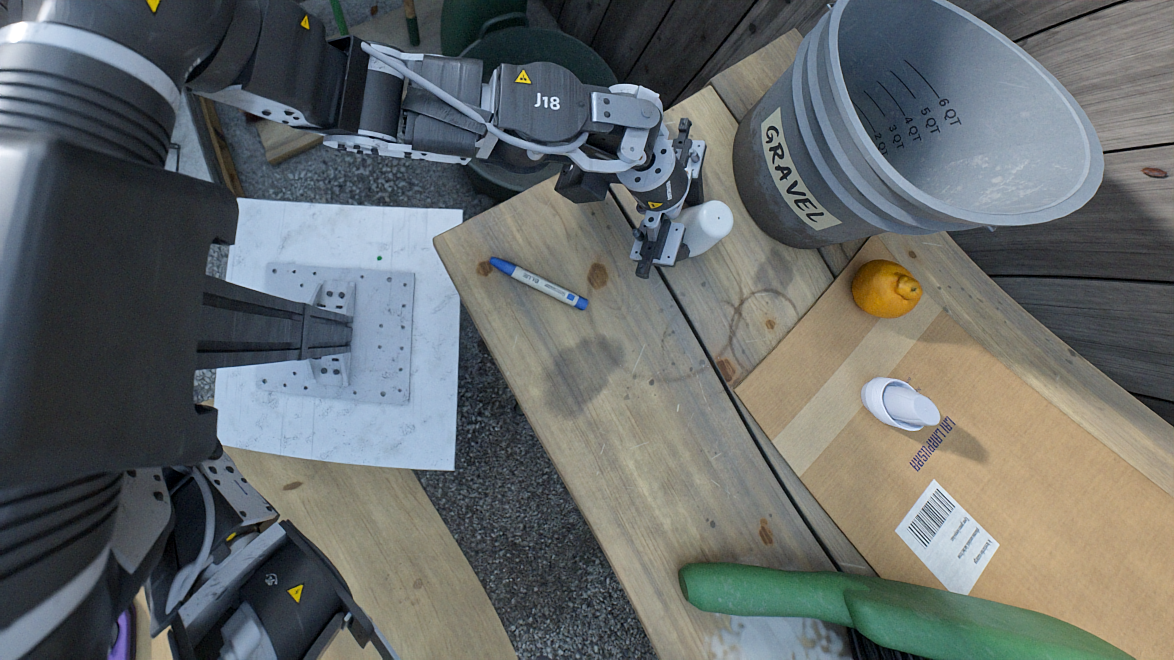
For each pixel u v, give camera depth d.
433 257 0.861
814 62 0.412
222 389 0.760
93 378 0.136
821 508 0.413
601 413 0.472
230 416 0.740
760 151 0.513
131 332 0.162
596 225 0.561
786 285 0.518
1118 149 0.423
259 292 0.385
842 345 0.477
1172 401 0.485
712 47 0.966
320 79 0.369
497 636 0.904
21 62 0.167
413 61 0.419
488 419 1.142
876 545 0.397
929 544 0.399
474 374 1.197
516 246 0.554
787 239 0.521
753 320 0.504
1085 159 0.331
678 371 0.486
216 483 0.288
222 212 0.253
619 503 0.427
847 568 0.394
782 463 0.432
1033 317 0.487
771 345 0.489
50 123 0.166
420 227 0.883
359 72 0.386
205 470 0.295
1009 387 0.453
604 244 0.552
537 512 1.030
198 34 0.227
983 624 0.346
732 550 0.401
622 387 0.483
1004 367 0.461
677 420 0.462
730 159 0.589
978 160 0.399
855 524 0.404
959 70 0.419
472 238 0.558
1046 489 0.418
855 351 0.473
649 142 0.403
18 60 0.168
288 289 0.828
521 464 1.088
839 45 0.503
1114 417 0.448
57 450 0.116
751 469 0.432
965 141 0.416
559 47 1.291
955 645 0.338
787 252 0.535
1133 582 0.395
